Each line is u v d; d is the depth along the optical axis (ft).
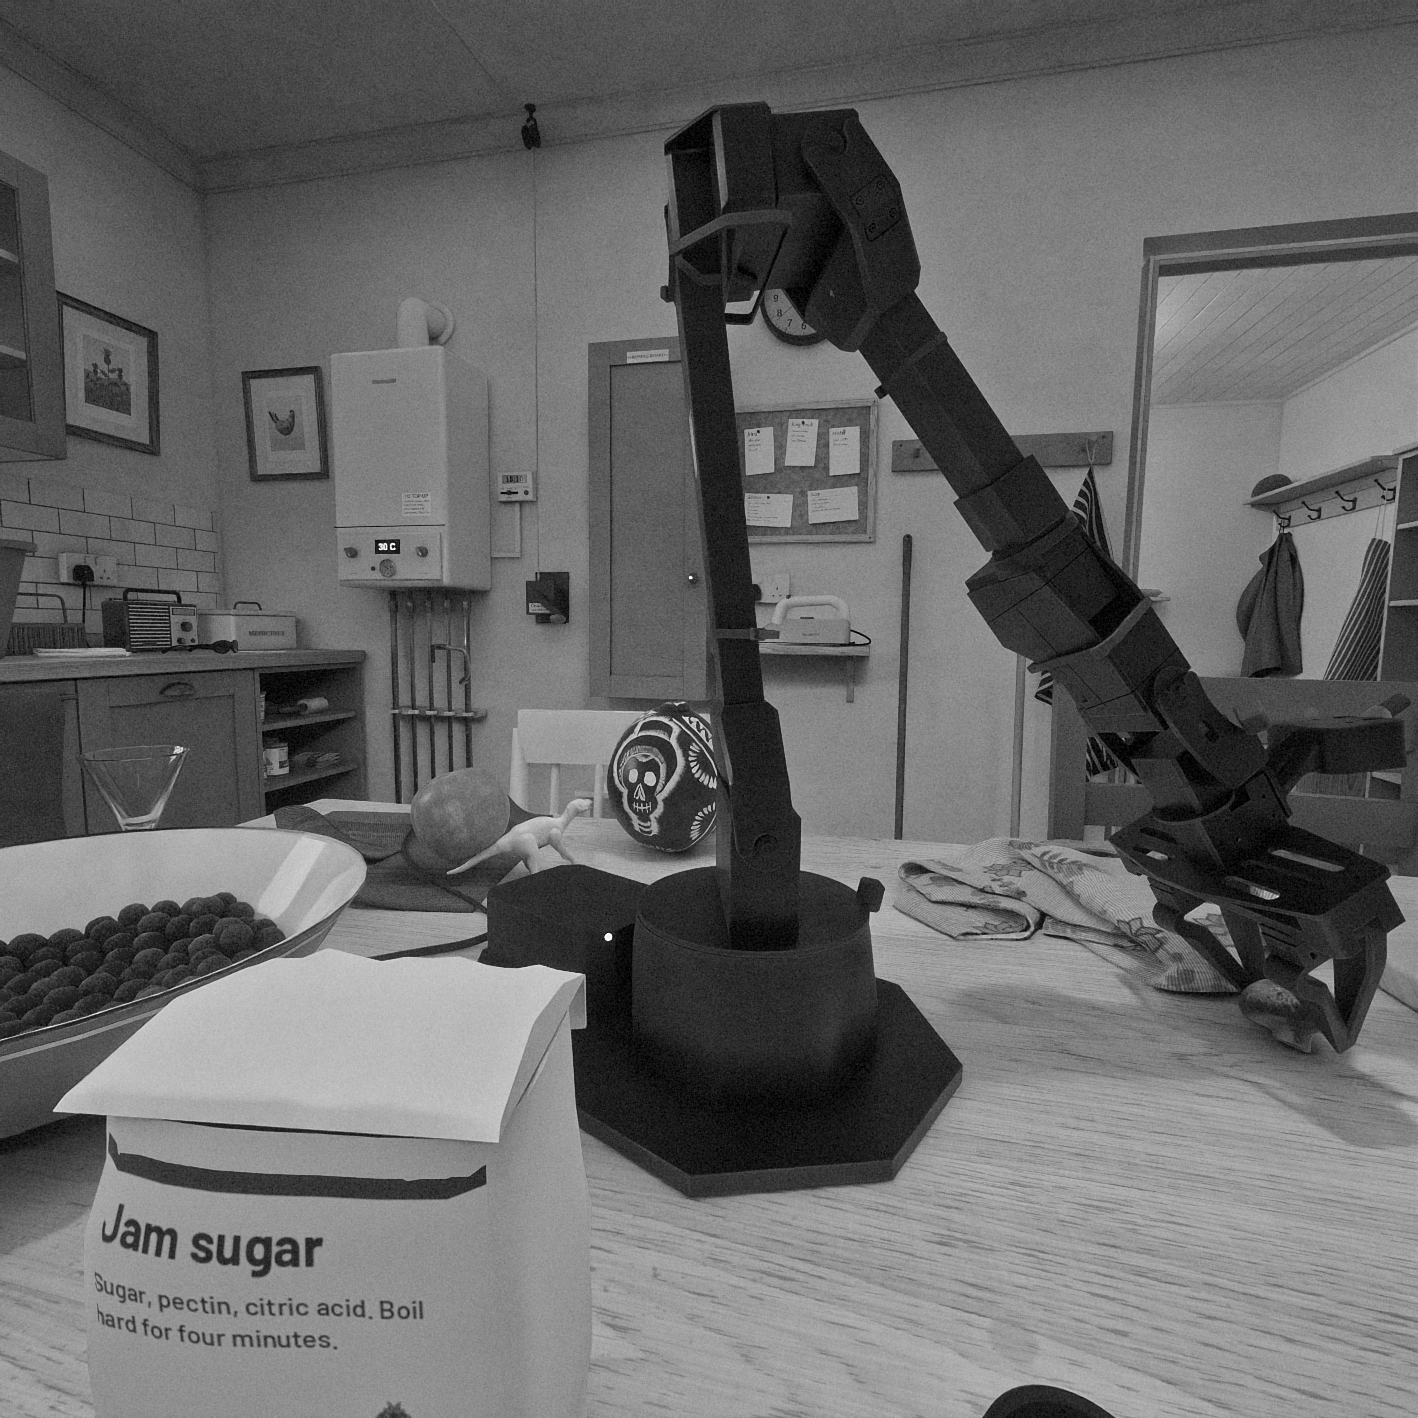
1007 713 7.156
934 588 7.198
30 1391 0.708
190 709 6.502
